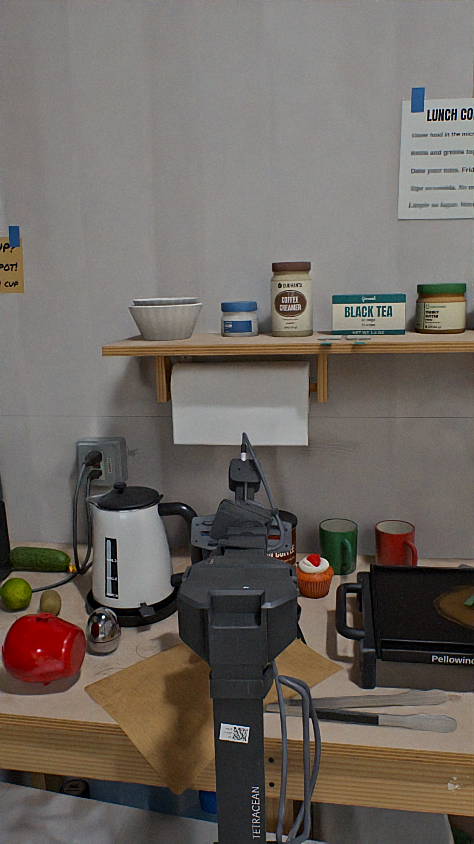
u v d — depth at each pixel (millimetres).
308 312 1227
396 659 933
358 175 1261
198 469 1450
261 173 1290
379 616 1031
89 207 1362
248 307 1254
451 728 862
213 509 1465
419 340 1102
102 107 1312
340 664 1028
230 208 1315
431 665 1016
